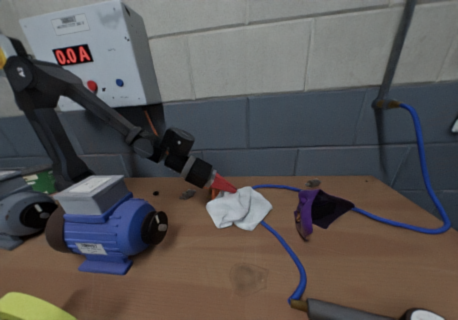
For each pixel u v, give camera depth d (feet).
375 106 1.764
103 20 1.428
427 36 1.476
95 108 1.228
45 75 1.077
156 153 1.377
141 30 1.639
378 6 1.431
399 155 1.977
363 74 1.665
